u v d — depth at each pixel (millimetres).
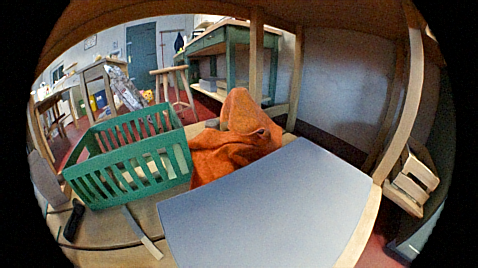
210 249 100
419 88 89
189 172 307
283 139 494
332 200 145
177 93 1086
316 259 80
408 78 119
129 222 175
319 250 89
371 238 237
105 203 179
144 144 215
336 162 214
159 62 2931
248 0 385
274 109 874
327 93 742
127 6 197
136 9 226
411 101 125
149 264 114
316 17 448
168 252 150
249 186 181
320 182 178
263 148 439
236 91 454
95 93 1830
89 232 93
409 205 120
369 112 529
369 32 332
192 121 1208
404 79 268
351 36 452
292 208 145
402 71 240
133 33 2058
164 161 370
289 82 974
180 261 82
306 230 115
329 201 145
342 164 207
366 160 541
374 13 158
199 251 97
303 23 596
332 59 626
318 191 163
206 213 141
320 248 90
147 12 261
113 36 1702
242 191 173
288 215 137
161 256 136
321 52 667
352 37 450
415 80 95
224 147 383
